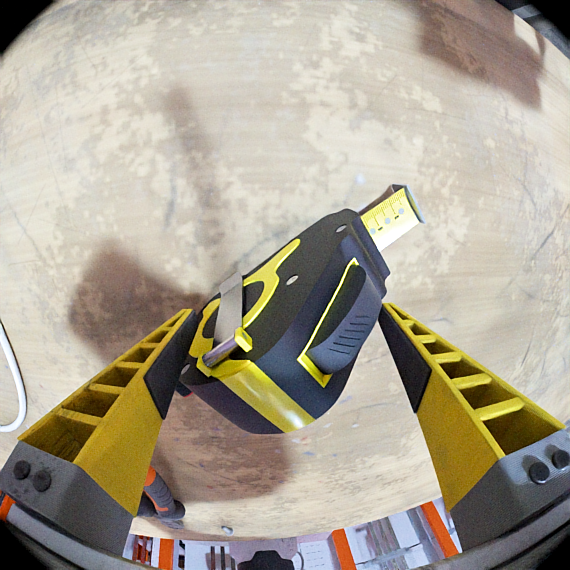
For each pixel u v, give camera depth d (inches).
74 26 2.66
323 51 3.93
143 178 4.38
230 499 8.64
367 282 3.38
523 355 8.25
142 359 2.81
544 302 7.39
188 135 4.24
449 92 4.45
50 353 5.32
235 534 10.39
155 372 2.47
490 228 5.86
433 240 5.73
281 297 3.51
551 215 6.06
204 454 7.30
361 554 46.18
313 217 5.17
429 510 47.80
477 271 6.27
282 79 4.09
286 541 16.69
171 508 7.38
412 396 2.59
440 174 5.17
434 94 4.45
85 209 4.35
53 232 4.35
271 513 9.56
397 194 4.61
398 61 4.12
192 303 5.45
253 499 8.80
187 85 3.87
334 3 3.47
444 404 1.99
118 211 4.51
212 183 4.65
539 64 4.08
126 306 5.23
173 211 4.72
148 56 3.46
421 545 45.12
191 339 3.58
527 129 4.92
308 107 4.36
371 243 4.33
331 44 3.88
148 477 6.12
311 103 4.33
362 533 52.09
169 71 3.68
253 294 4.13
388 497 10.72
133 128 3.99
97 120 3.75
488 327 7.14
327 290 3.37
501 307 6.95
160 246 4.91
